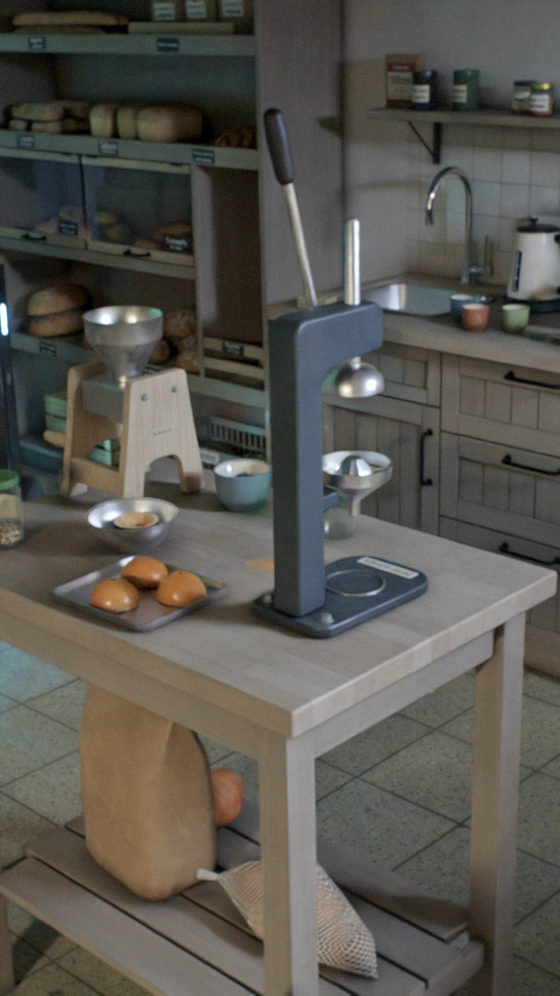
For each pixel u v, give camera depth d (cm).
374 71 436.4
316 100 437.5
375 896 247.1
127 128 477.0
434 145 426.6
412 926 240.4
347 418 399.4
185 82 489.8
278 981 198.4
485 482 371.3
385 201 446.8
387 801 323.9
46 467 551.8
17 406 557.4
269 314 404.7
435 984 228.8
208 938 237.2
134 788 239.4
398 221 445.3
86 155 482.5
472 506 375.8
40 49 483.7
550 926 279.7
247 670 188.5
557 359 341.6
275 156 185.1
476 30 407.6
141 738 239.5
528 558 362.4
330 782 332.1
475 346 357.5
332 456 208.7
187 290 516.9
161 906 245.8
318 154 443.4
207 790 244.7
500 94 407.7
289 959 195.3
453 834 310.7
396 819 316.8
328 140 445.4
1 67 518.7
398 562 222.5
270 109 183.1
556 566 361.9
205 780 243.8
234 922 241.3
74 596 212.1
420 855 303.5
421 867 299.4
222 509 247.0
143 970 229.8
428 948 233.5
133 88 508.6
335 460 209.1
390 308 395.8
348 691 184.9
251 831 267.0
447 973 230.0
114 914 244.0
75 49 471.5
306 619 198.9
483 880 234.8
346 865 256.0
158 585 214.6
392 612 204.8
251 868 239.0
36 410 564.7
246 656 192.4
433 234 437.1
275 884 193.0
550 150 401.1
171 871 243.8
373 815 318.5
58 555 228.5
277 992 199.3
